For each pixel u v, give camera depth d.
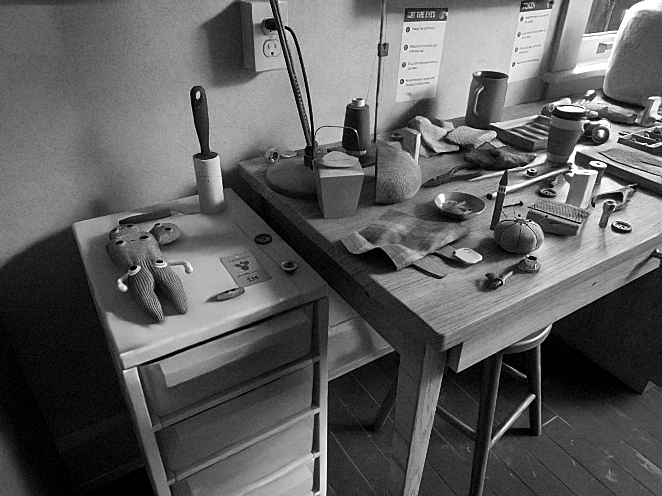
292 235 0.934
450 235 0.728
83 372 1.056
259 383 0.750
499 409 1.409
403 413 0.728
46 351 0.988
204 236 0.838
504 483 1.217
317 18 0.973
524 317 0.699
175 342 0.629
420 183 0.852
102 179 0.894
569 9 1.323
